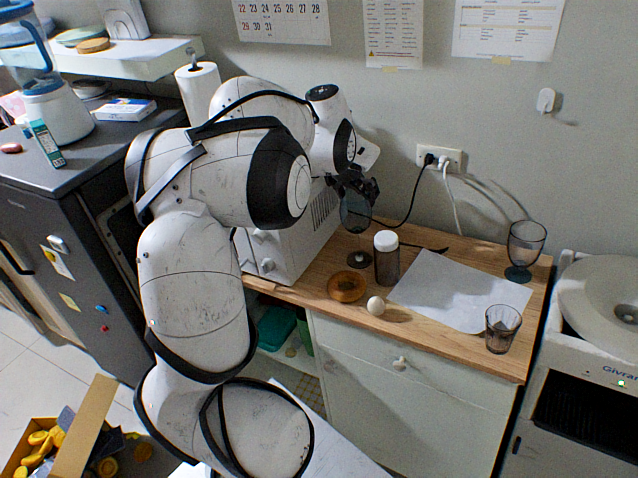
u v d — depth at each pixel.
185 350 0.463
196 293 0.437
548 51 0.919
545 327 0.994
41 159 1.235
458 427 1.166
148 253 0.428
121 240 1.301
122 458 1.768
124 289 1.353
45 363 2.188
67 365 2.162
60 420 1.827
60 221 1.178
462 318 1.047
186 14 1.325
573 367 0.946
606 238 1.103
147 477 1.699
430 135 1.170
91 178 1.177
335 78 1.207
